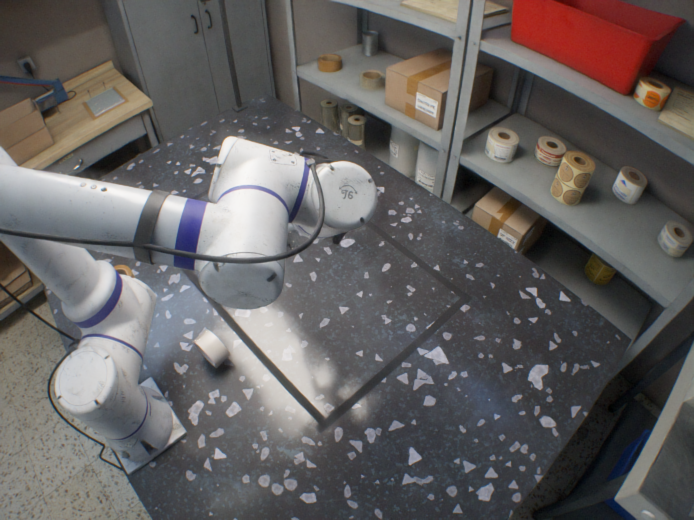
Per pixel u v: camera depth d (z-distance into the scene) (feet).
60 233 1.397
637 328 4.655
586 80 2.997
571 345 3.598
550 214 3.948
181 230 1.508
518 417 3.209
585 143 4.596
